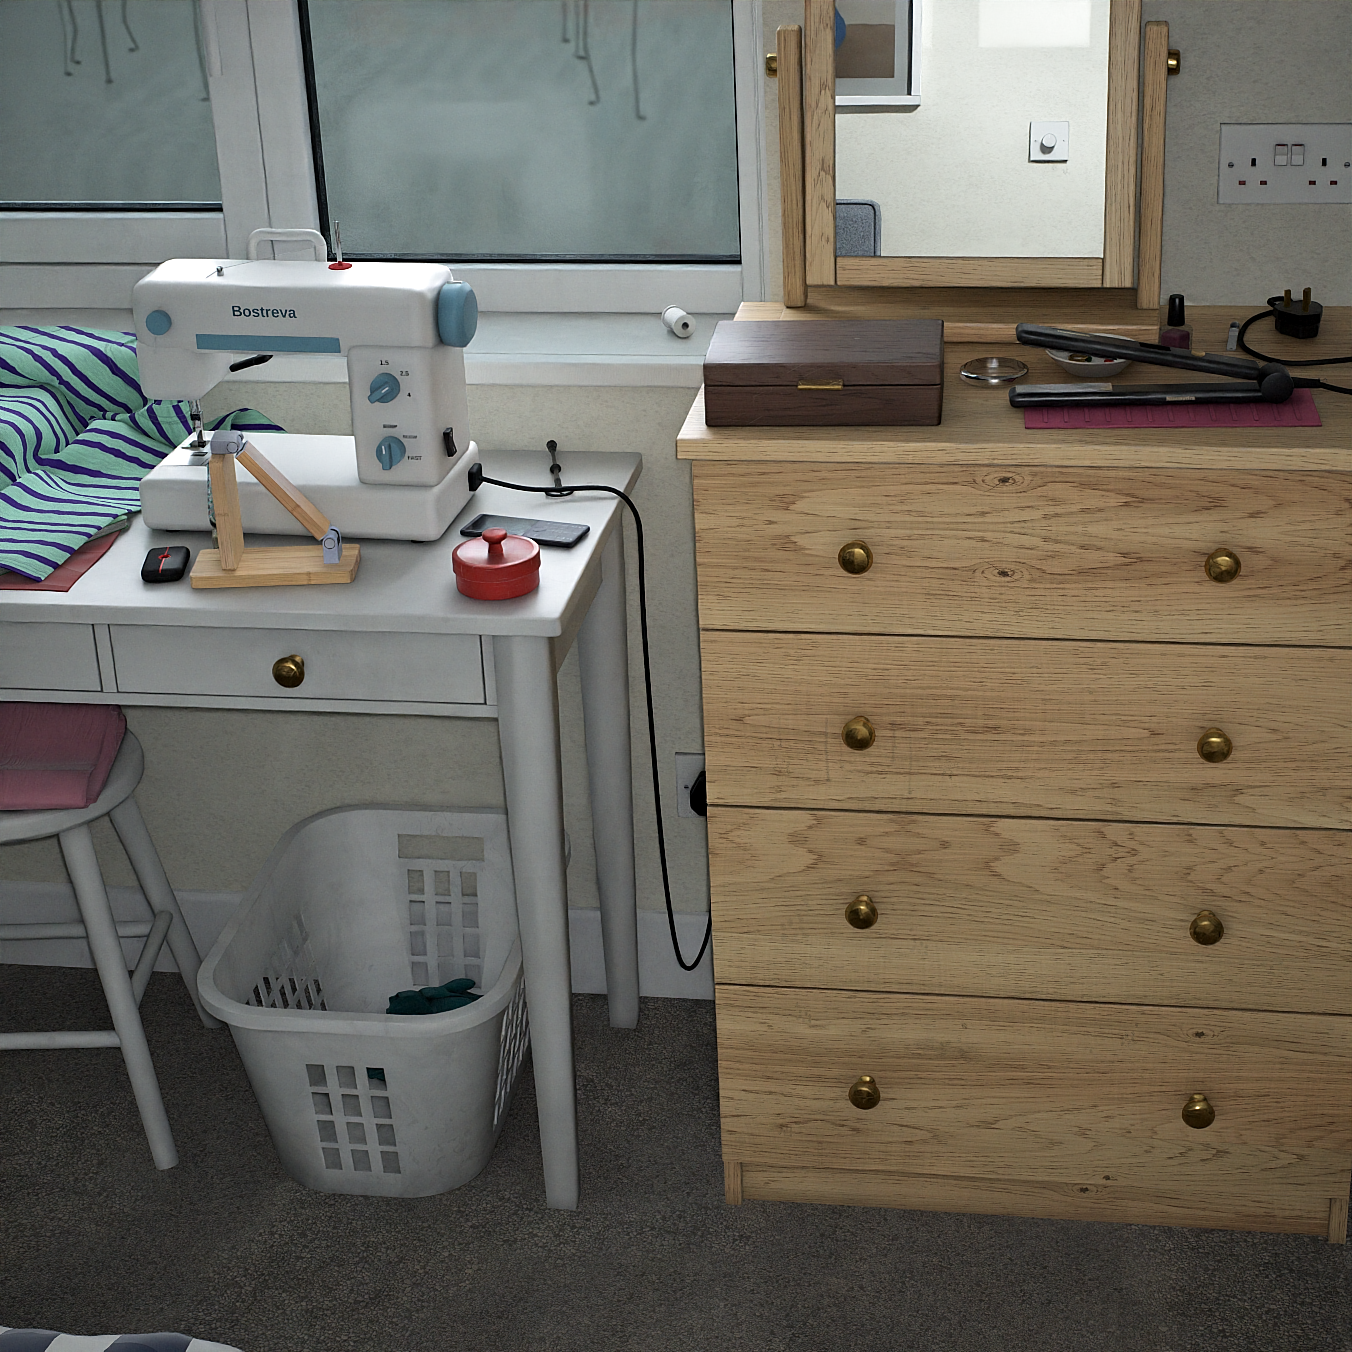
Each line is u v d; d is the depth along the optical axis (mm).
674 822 3356
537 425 3164
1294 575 2600
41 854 3533
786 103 2839
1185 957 2794
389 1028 2918
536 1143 3170
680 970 3428
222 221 3291
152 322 2867
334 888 3375
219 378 2958
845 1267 2932
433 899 3390
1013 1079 2890
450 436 2887
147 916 3529
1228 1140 2877
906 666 2708
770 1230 2998
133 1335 1915
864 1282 2908
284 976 3234
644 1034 3374
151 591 2813
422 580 2808
